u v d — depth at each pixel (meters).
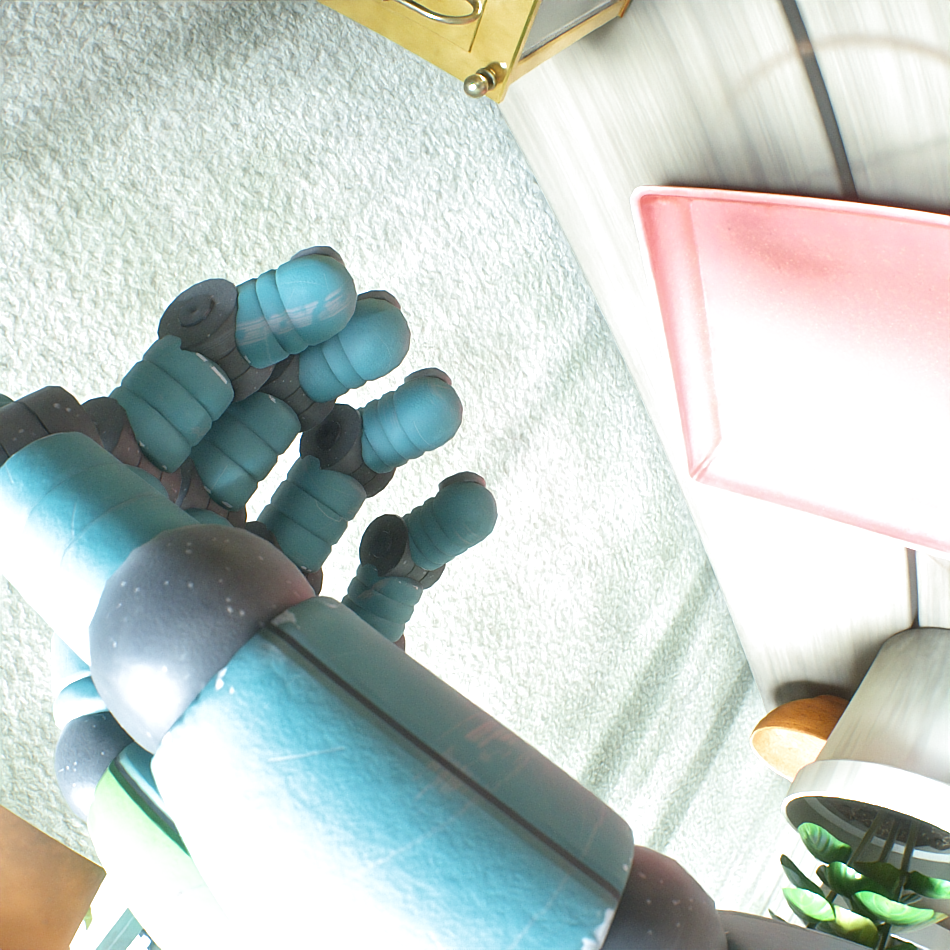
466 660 0.347
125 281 0.217
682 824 0.547
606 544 0.418
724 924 0.060
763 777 0.668
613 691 0.442
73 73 0.190
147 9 0.202
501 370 0.343
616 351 0.406
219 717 0.050
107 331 0.215
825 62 0.206
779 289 0.286
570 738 0.416
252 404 0.116
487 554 0.350
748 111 0.240
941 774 0.313
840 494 0.341
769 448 0.362
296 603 0.060
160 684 0.052
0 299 0.188
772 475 0.363
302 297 0.100
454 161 0.309
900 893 0.322
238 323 0.100
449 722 0.054
